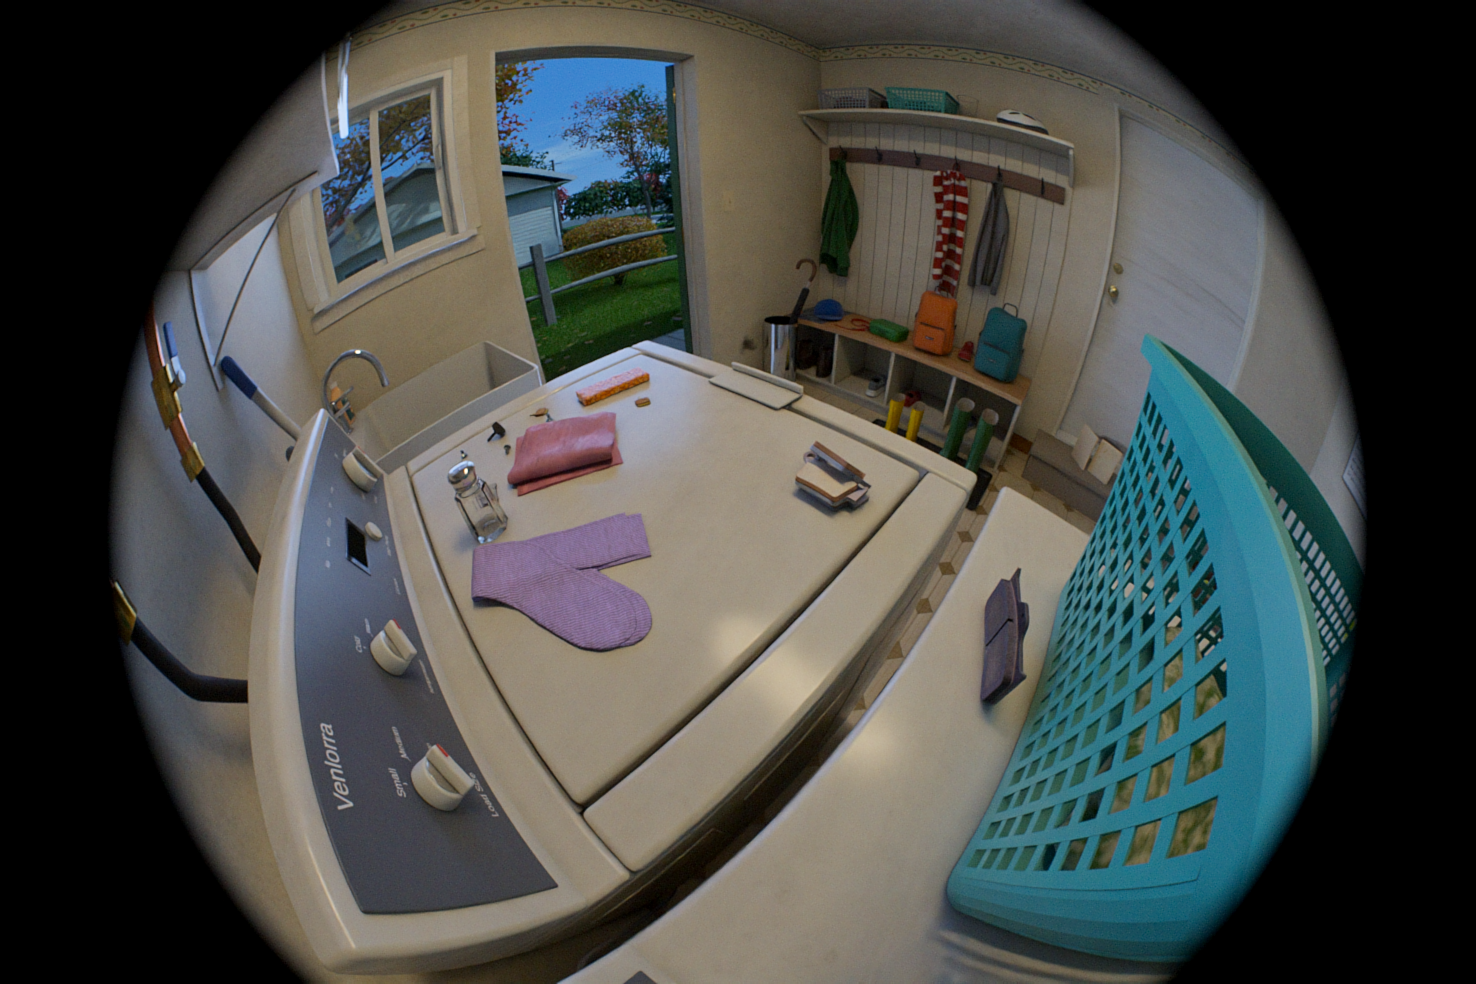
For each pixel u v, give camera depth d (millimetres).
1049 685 253
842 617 322
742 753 248
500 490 452
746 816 506
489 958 102
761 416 540
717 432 515
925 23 574
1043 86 589
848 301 2335
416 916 67
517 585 338
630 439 512
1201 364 913
